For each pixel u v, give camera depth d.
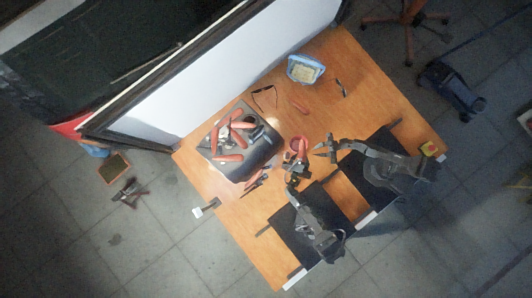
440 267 2.434
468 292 2.415
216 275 2.445
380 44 2.625
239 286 2.435
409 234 2.463
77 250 2.475
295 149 1.642
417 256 2.445
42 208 2.512
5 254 2.477
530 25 2.629
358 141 1.231
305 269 1.561
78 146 2.561
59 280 2.453
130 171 2.536
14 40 0.957
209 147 1.406
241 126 1.371
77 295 2.440
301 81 1.574
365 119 1.662
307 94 1.679
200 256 2.461
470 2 2.655
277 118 1.668
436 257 2.442
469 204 2.482
